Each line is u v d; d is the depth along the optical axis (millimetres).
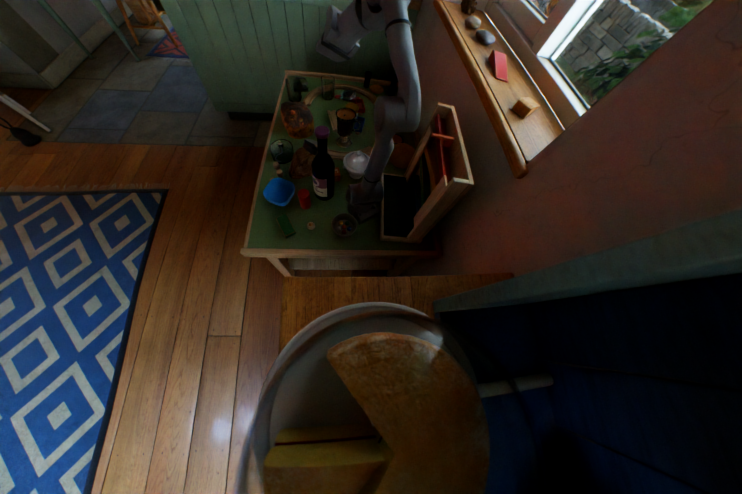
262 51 1129
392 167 916
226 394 935
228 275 1152
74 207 1124
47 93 1415
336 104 1025
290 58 1181
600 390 262
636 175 242
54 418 767
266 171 810
